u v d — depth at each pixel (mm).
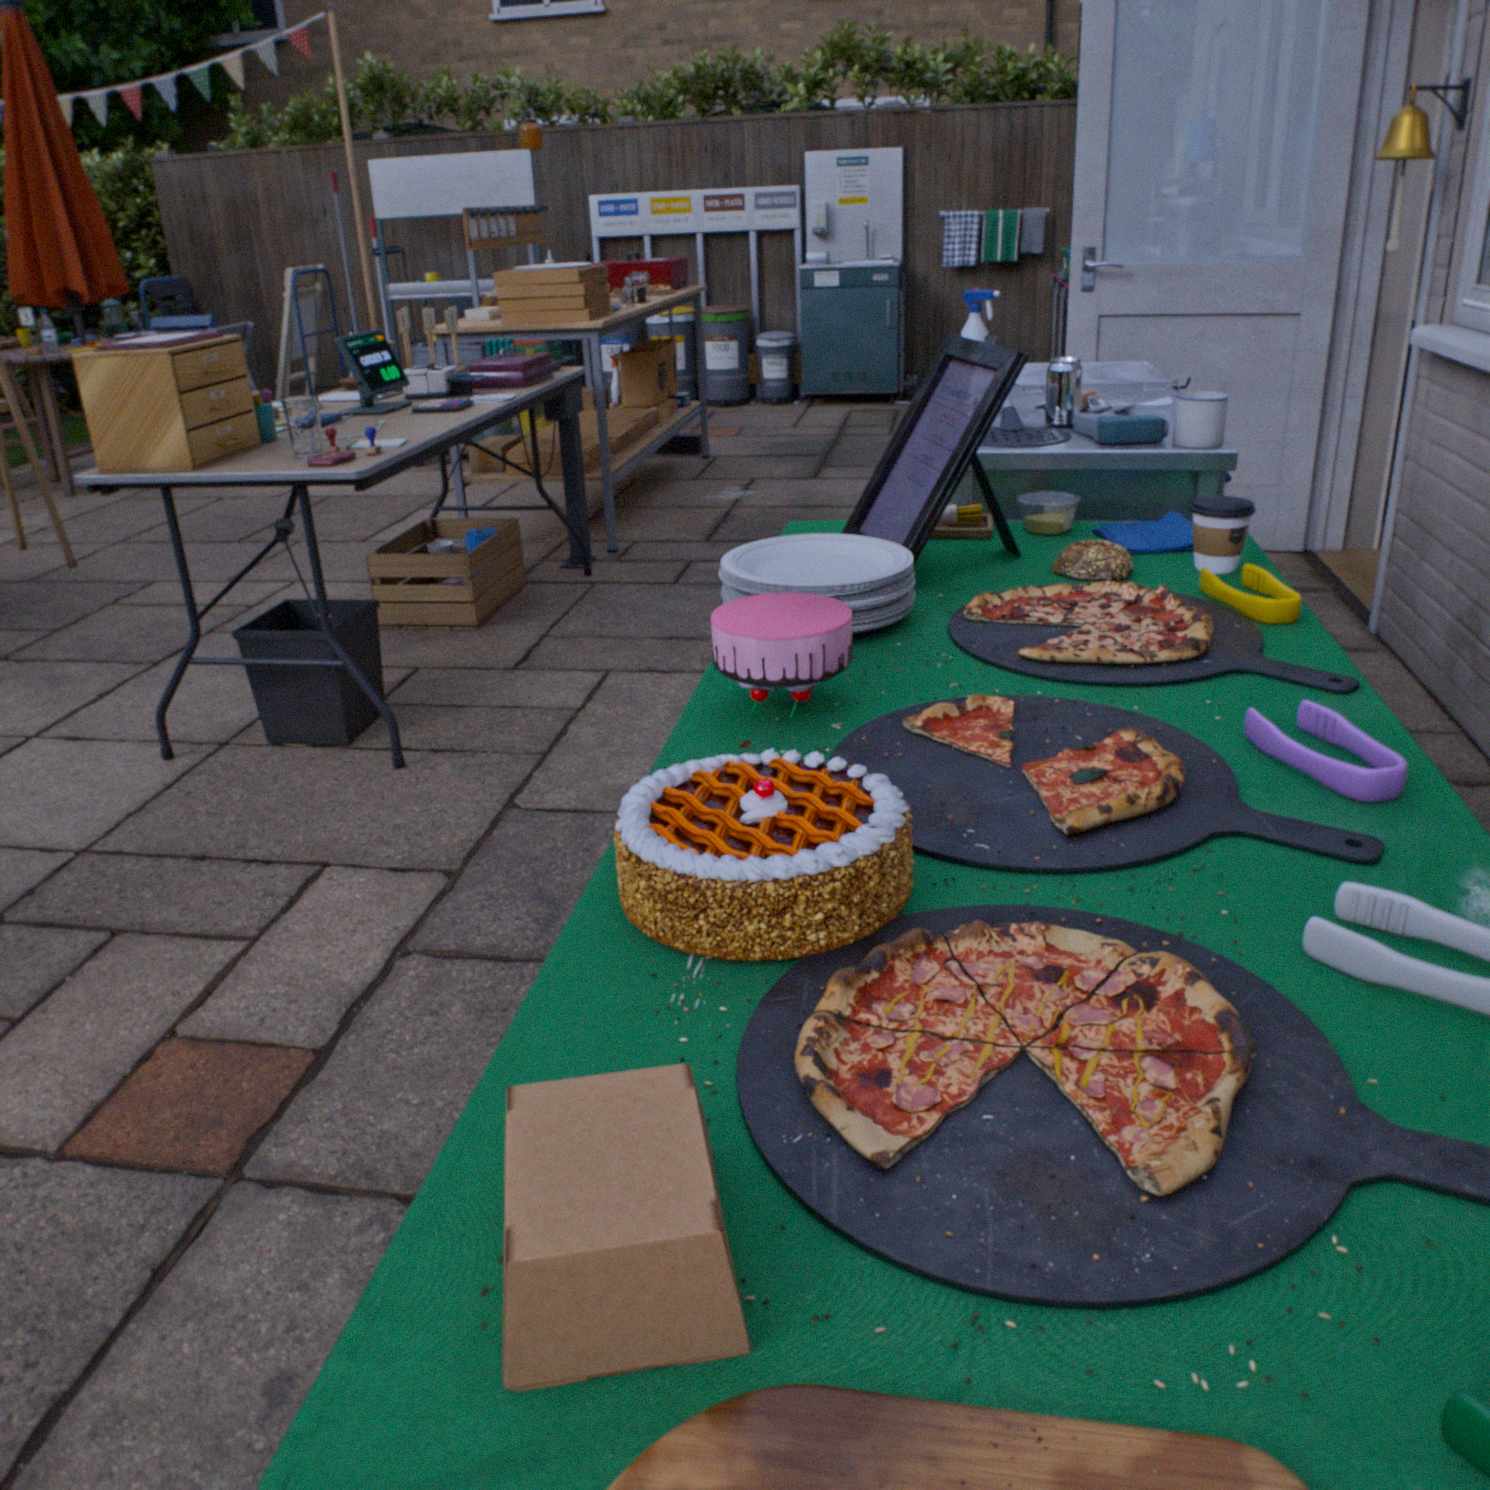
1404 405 3449
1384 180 4022
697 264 8321
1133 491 2155
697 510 5523
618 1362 591
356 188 7652
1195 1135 690
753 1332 614
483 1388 589
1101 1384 576
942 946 895
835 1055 787
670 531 5190
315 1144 1835
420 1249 672
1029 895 987
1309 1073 762
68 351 6207
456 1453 557
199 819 2863
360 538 5322
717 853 926
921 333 8260
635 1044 832
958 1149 717
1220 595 1632
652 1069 693
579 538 4546
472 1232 682
